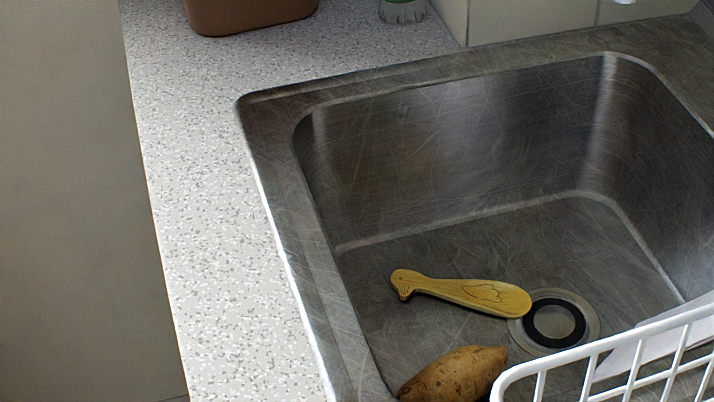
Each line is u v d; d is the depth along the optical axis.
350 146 0.814
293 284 0.619
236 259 0.642
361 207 0.864
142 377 1.493
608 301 0.827
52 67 1.050
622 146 0.886
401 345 0.794
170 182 0.705
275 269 0.634
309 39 0.858
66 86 1.074
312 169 0.806
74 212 1.211
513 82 0.826
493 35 0.840
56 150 1.133
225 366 0.571
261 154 0.723
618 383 0.552
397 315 0.820
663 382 0.551
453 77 0.805
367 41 0.854
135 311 1.380
